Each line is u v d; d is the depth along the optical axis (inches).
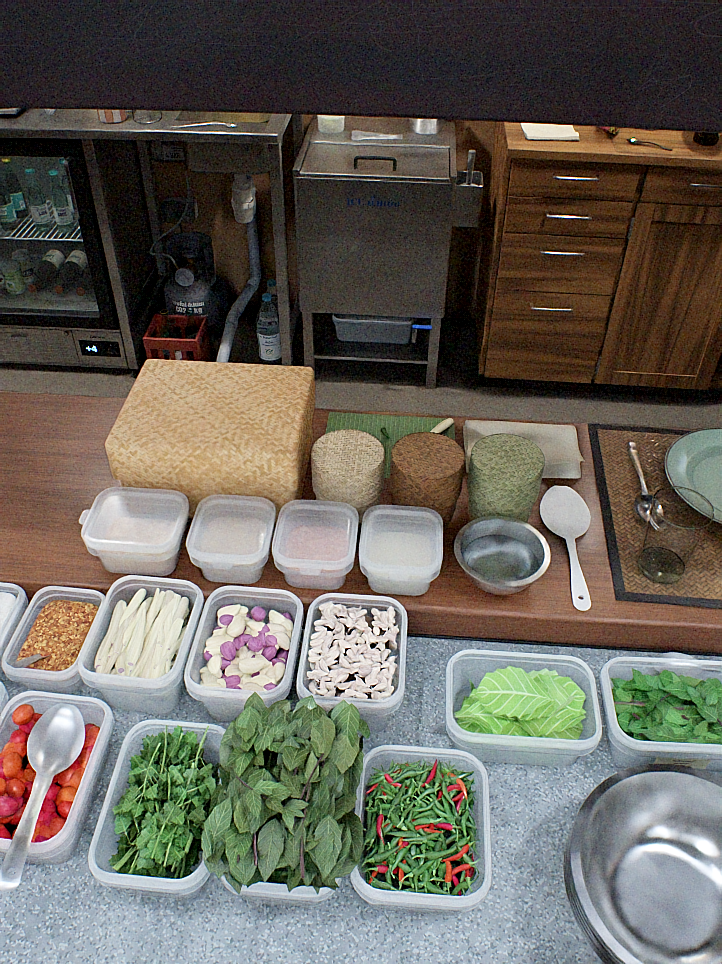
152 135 93.47
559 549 42.65
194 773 32.49
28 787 32.99
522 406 114.04
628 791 31.56
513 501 41.39
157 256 125.97
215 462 40.66
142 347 124.50
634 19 18.50
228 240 125.66
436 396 115.62
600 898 29.97
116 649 36.68
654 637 39.73
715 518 43.06
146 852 30.31
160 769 32.84
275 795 28.98
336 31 19.23
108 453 40.96
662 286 102.33
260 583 40.78
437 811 31.79
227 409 42.62
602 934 26.96
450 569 41.57
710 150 92.48
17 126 94.45
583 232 98.23
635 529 43.64
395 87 19.99
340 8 18.88
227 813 29.09
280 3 18.90
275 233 101.45
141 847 30.18
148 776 32.38
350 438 42.88
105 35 19.67
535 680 36.96
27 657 37.29
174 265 122.08
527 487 40.98
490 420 50.78
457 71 19.61
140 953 29.95
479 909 31.27
